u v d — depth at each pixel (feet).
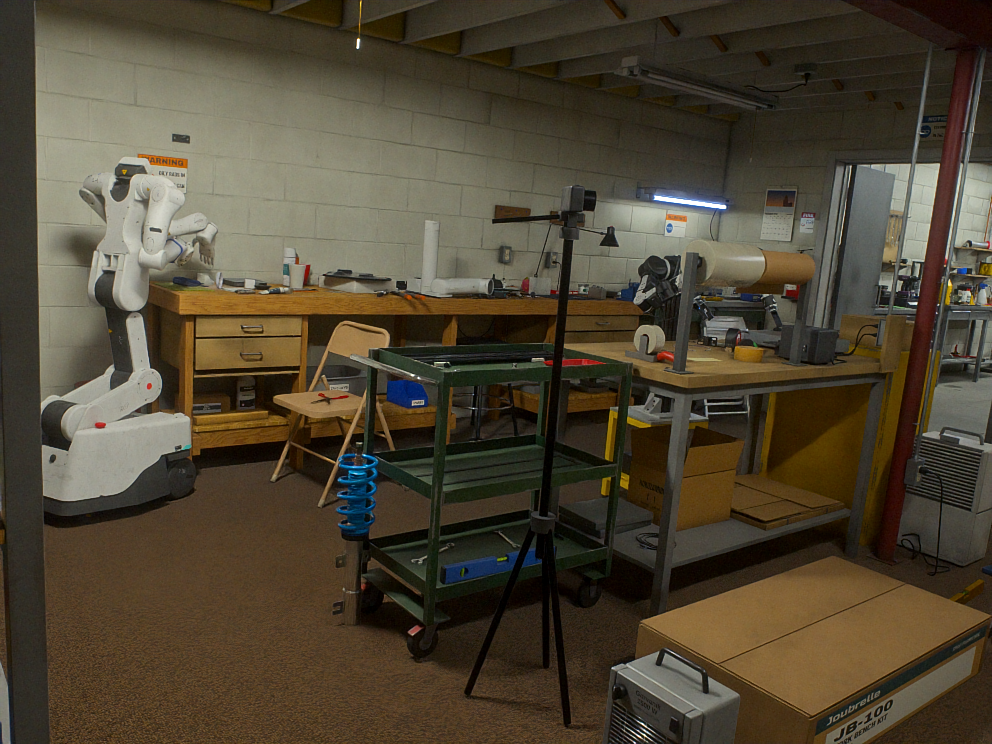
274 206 15.143
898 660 7.443
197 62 13.846
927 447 12.007
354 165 15.971
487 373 7.808
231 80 14.252
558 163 19.095
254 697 7.229
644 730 6.008
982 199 33.091
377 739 6.778
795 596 8.692
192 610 8.713
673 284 11.956
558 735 7.029
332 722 6.960
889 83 16.397
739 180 22.498
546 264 19.413
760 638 7.680
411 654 8.181
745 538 10.348
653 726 5.941
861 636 7.871
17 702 3.076
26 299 2.851
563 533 9.946
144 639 8.045
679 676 6.188
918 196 29.792
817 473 12.849
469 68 17.166
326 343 16.314
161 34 13.422
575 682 7.898
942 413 24.099
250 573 9.732
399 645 8.339
